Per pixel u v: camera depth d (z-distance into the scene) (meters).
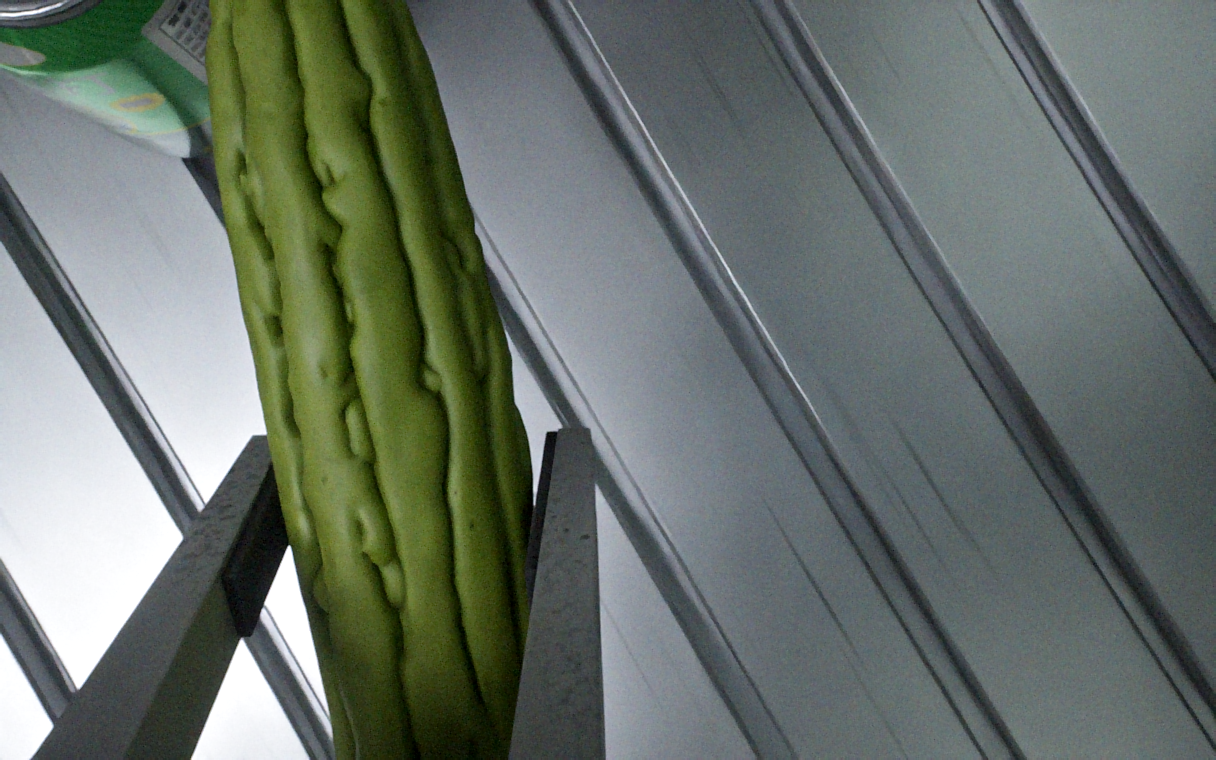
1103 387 0.378
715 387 0.380
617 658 0.378
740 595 0.378
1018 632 0.377
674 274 0.381
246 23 0.168
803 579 0.378
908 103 0.381
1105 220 0.380
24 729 0.380
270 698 0.379
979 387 0.379
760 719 0.389
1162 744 0.375
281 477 0.178
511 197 0.382
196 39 0.303
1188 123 0.380
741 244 0.381
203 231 0.383
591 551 0.167
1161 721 0.375
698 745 0.377
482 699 0.180
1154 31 0.381
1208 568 0.376
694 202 0.381
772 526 0.378
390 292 0.167
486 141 0.383
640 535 0.391
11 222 0.396
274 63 0.167
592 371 0.380
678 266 0.381
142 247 0.383
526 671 0.149
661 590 0.379
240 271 0.173
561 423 0.380
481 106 0.383
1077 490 0.383
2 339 0.383
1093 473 0.378
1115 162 0.381
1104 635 0.376
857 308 0.380
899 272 0.380
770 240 0.381
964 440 0.378
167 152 0.366
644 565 0.379
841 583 0.378
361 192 0.166
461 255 0.177
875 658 0.377
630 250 0.381
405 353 0.168
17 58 0.281
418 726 0.178
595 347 0.381
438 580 0.174
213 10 0.174
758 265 0.381
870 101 0.381
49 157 0.384
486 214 0.382
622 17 0.383
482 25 0.384
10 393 0.382
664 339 0.380
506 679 0.180
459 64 0.383
